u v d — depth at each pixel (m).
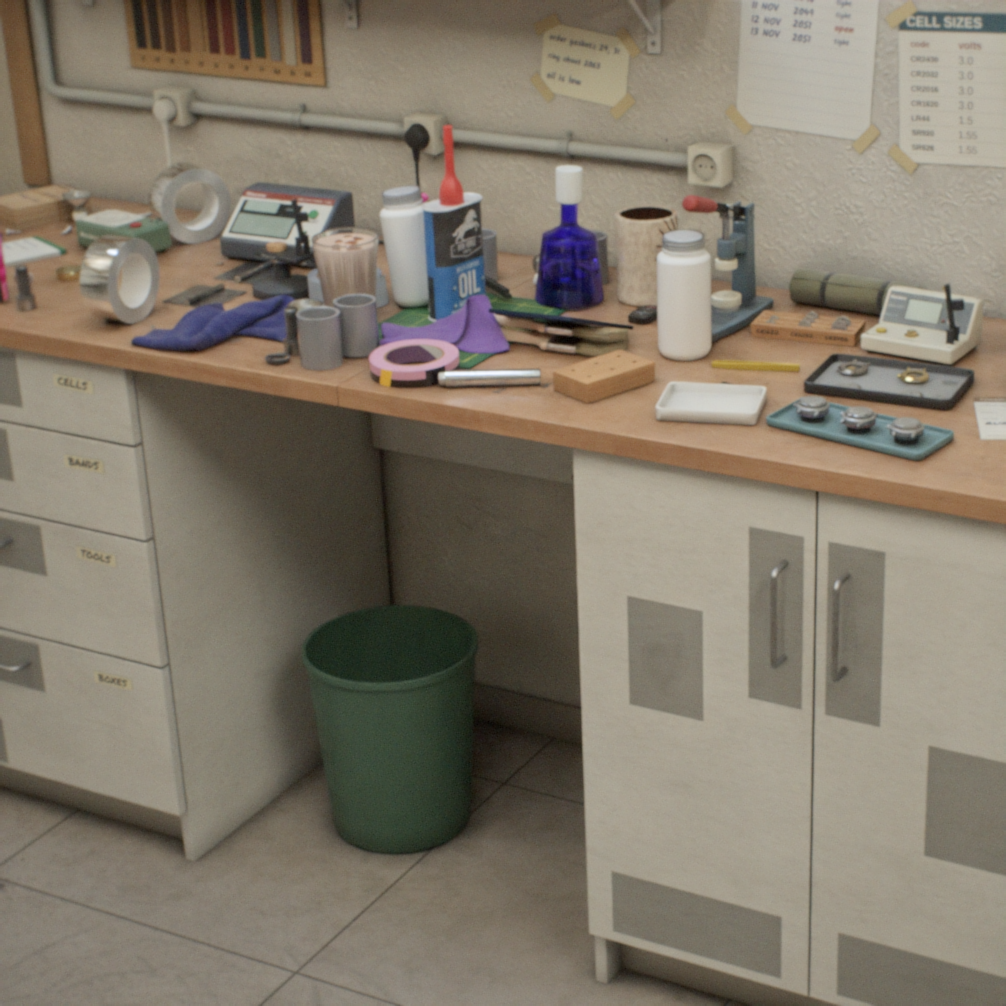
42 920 3.293
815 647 2.710
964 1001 2.800
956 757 2.665
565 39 3.251
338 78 3.473
